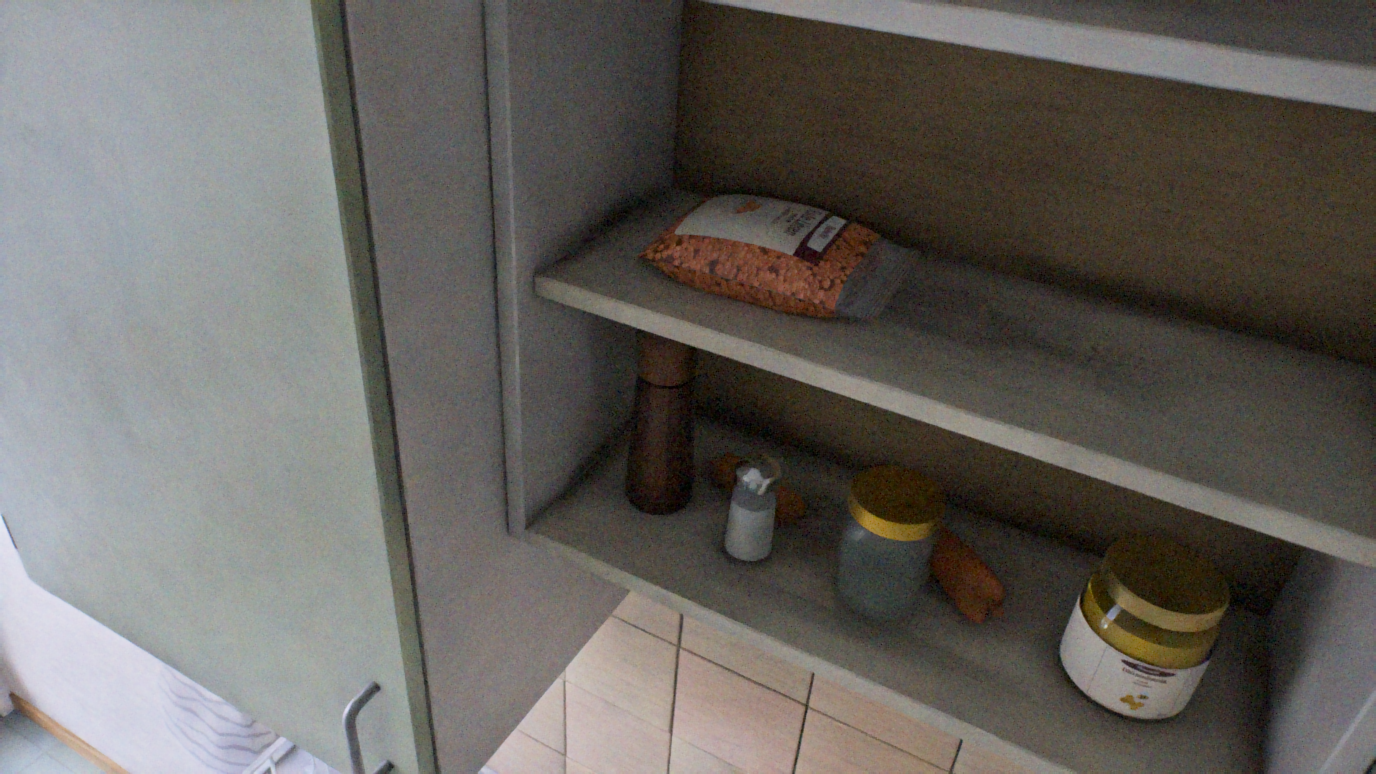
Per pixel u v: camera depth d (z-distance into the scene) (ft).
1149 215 2.048
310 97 1.572
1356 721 1.592
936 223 2.290
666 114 2.457
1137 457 1.665
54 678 7.523
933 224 2.295
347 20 1.544
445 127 1.822
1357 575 1.812
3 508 3.146
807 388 2.694
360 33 1.569
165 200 1.907
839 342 1.949
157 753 7.120
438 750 2.555
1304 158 1.865
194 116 1.742
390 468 2.007
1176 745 2.003
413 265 1.863
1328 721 1.705
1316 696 1.807
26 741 8.089
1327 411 1.820
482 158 1.949
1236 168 1.929
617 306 2.057
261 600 2.514
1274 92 1.250
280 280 1.839
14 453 2.887
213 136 1.742
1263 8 1.483
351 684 2.478
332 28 1.524
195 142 1.775
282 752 4.751
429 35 1.709
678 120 2.509
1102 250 2.129
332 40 1.531
